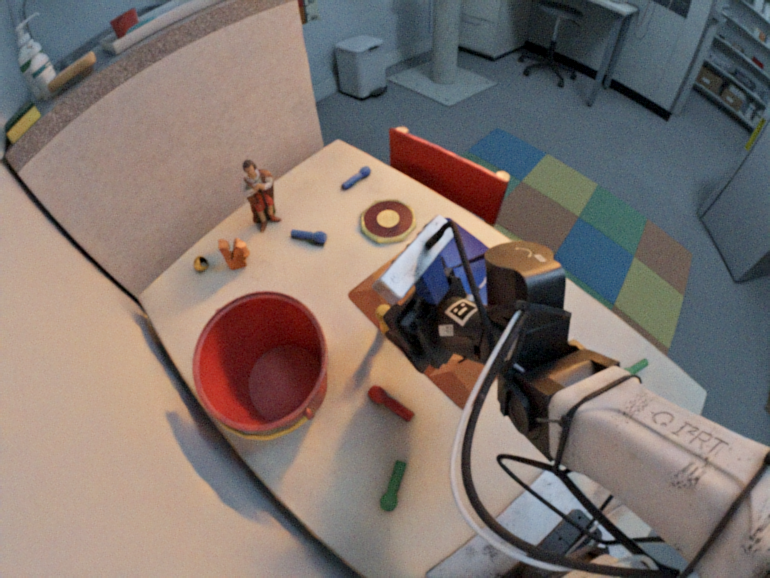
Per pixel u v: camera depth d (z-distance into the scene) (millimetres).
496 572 321
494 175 628
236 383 436
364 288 550
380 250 590
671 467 102
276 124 665
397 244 595
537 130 1641
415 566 339
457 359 487
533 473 396
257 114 611
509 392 241
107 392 272
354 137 1601
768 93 1596
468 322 314
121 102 375
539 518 355
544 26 2035
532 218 1304
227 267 581
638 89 1859
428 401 458
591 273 1166
